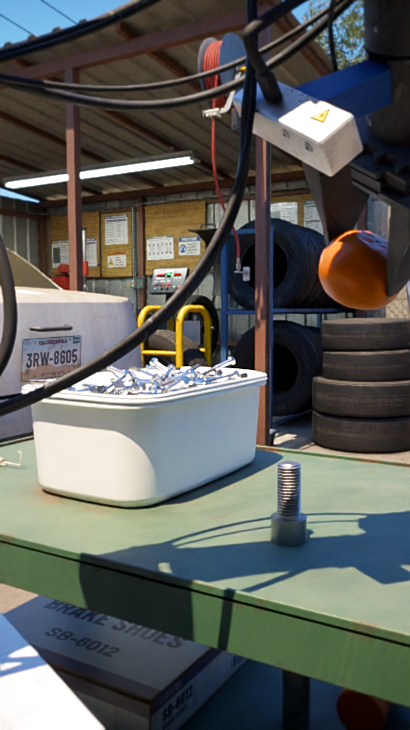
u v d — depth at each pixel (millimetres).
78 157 4642
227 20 3916
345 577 468
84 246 8052
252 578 467
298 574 473
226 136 6178
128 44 4295
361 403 4127
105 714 696
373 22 376
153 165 6239
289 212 7057
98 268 8463
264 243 3903
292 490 532
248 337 5166
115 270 8332
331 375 4319
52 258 8854
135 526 579
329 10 437
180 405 648
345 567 486
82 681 710
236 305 7254
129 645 776
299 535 531
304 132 356
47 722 319
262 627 426
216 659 783
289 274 4769
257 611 427
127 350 355
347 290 473
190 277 370
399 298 5643
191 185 7640
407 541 539
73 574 509
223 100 3602
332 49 461
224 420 722
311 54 4421
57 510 626
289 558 504
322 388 4300
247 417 772
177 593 459
